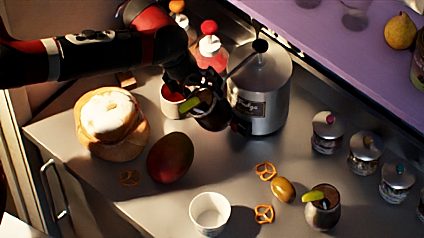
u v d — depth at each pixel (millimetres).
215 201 2706
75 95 2944
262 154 2831
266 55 2748
